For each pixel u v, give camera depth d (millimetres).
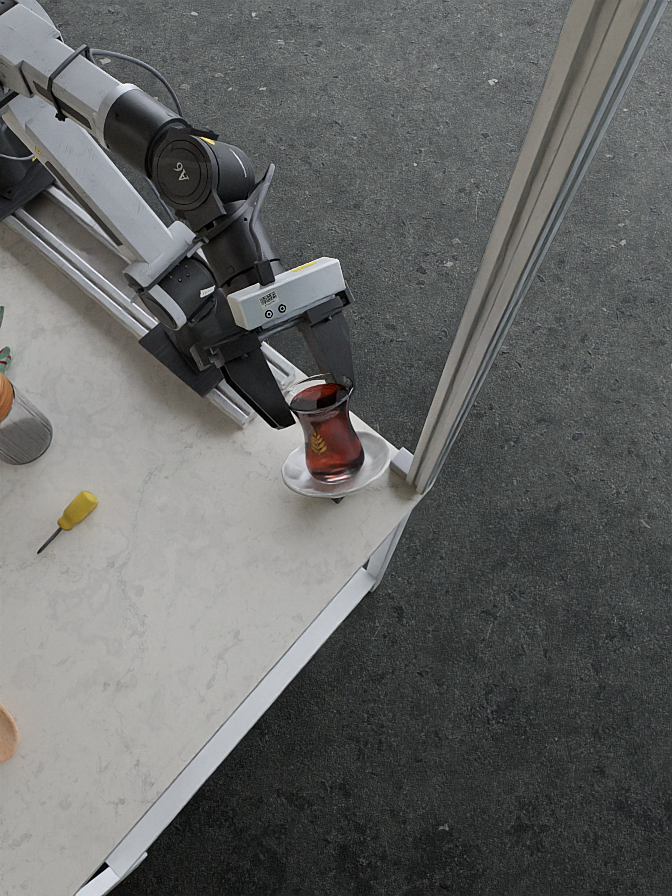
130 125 527
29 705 767
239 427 896
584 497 1810
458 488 1814
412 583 1719
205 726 761
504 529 1774
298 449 619
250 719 1385
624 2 252
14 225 974
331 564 831
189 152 510
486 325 474
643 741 1590
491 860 1496
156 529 844
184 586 818
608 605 1706
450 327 1997
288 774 1553
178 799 1329
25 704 767
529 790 1549
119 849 1296
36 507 852
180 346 878
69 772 742
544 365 1955
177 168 518
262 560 831
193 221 530
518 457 1849
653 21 269
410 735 1588
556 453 1855
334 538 843
